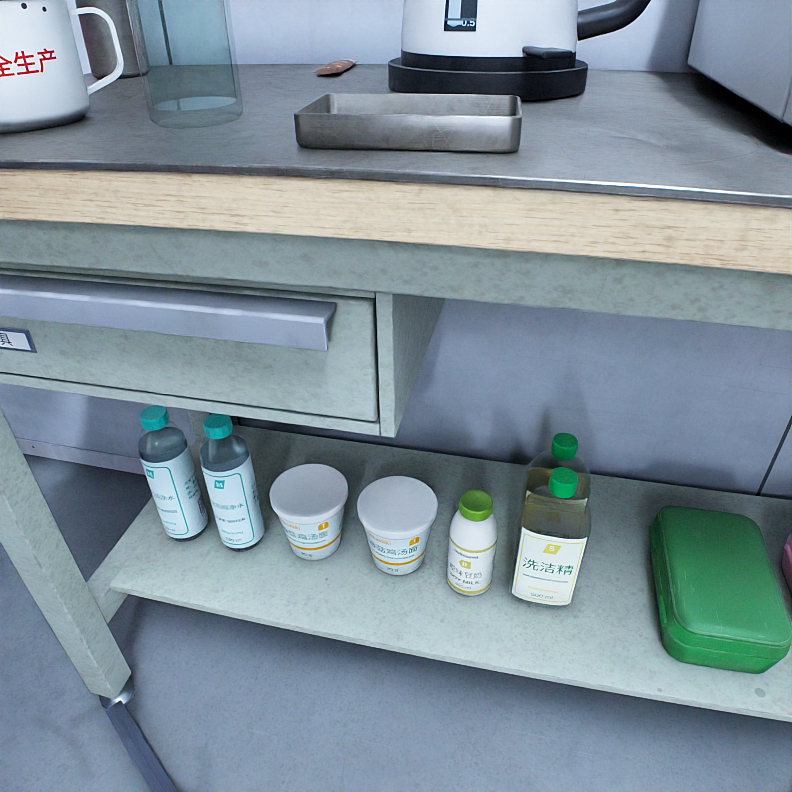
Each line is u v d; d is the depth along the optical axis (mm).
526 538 704
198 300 413
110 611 818
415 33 490
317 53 748
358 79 607
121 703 851
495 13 451
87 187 352
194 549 854
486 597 782
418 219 319
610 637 729
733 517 789
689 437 940
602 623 746
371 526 749
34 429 1305
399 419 476
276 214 335
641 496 929
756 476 952
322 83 586
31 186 360
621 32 662
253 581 807
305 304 405
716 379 874
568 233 305
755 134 382
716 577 710
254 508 819
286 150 346
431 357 966
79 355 491
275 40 749
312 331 394
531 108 454
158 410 770
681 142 358
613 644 721
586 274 342
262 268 389
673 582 709
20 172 357
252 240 379
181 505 820
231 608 772
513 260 348
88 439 1280
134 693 887
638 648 716
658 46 661
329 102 399
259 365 453
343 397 452
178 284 431
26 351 501
